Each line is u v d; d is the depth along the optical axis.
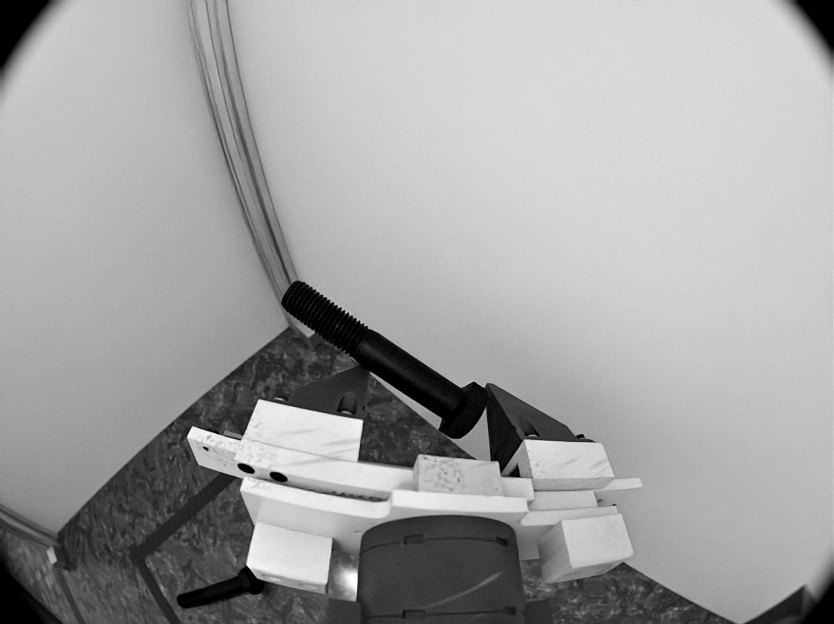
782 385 0.088
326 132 0.211
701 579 0.190
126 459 0.352
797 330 0.075
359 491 0.110
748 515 0.124
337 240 0.294
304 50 0.171
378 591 0.083
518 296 0.183
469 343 0.245
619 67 0.080
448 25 0.109
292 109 0.220
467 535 0.094
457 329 0.245
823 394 0.069
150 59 0.179
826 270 0.056
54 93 0.117
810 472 0.080
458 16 0.104
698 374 0.123
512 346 0.212
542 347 0.193
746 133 0.061
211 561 0.288
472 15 0.100
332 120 0.199
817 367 0.070
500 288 0.190
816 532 0.074
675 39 0.060
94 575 0.224
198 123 0.259
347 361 0.469
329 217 0.279
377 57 0.143
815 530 0.075
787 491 0.095
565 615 0.252
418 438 0.399
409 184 0.190
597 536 0.101
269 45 0.187
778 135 0.052
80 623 0.152
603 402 0.181
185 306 0.354
